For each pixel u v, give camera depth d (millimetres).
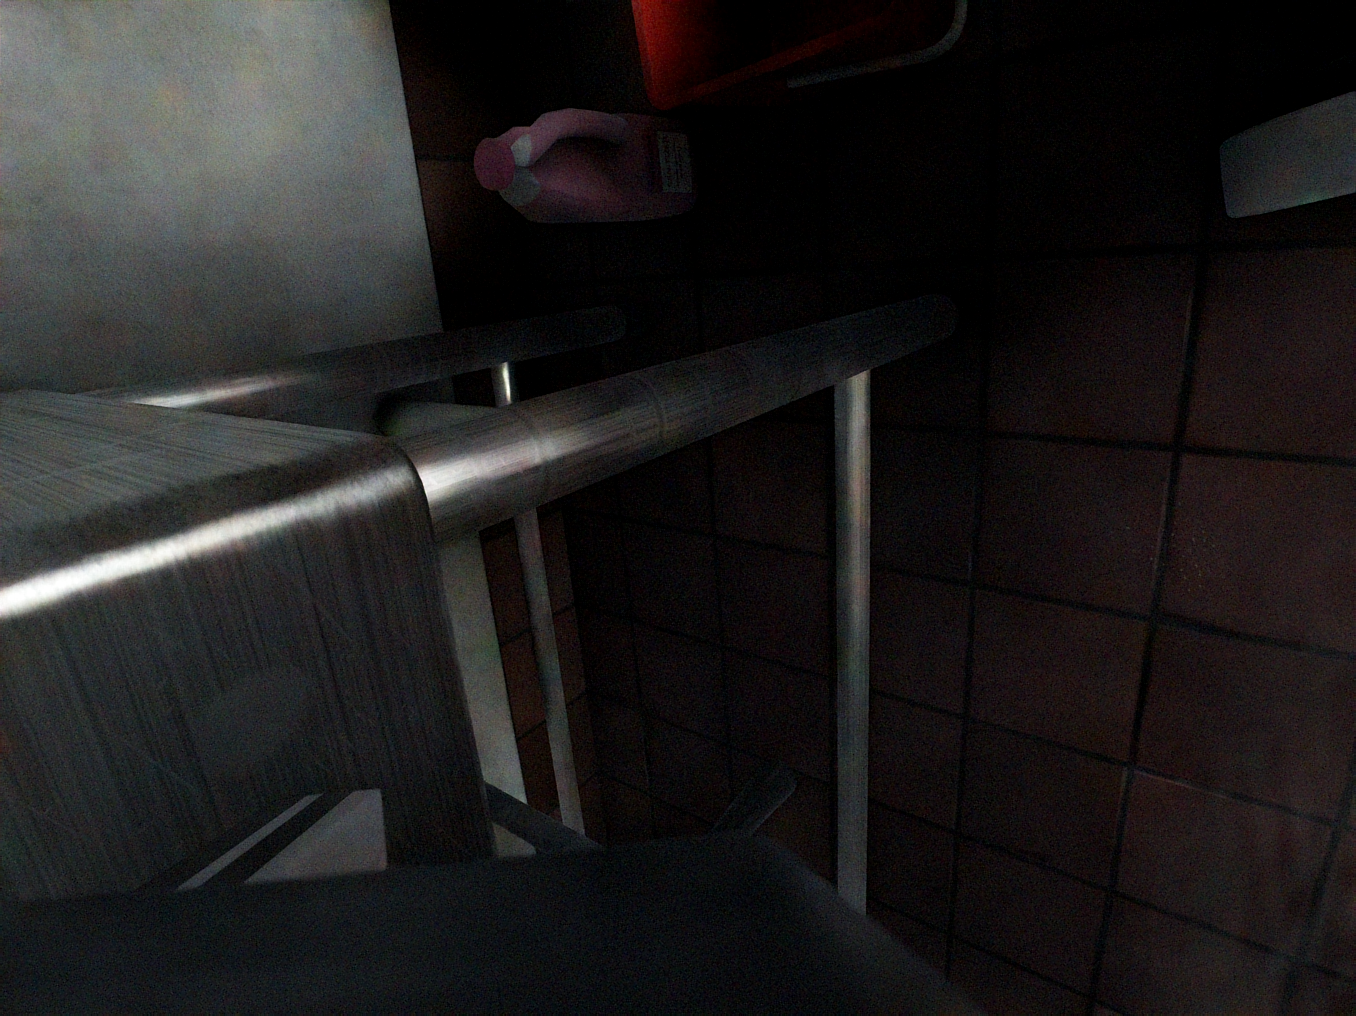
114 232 630
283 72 719
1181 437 599
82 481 188
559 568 1118
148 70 631
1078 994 815
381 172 815
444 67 853
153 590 162
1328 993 652
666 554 1002
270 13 701
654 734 1135
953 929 897
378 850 96
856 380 516
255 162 711
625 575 1065
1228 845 670
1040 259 623
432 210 867
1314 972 654
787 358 414
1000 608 739
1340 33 332
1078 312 618
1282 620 592
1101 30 548
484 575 1010
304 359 586
